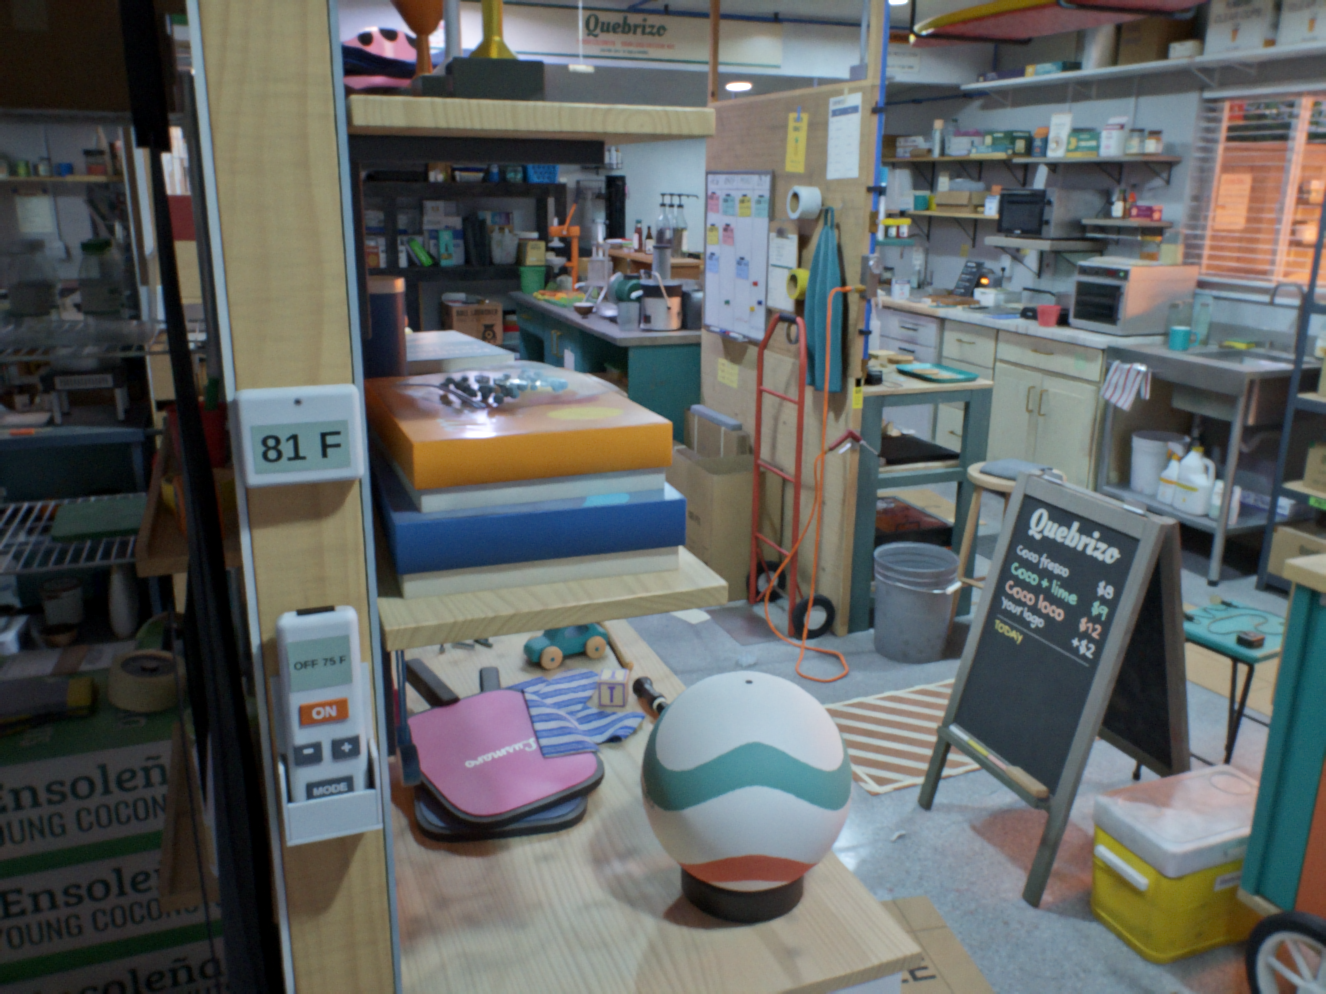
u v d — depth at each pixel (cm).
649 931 102.1
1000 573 271.4
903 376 397.9
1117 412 498.3
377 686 73.3
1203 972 226.2
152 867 156.3
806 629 374.8
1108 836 234.7
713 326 465.7
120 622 341.2
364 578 71.1
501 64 75.6
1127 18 413.4
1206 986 222.3
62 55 171.3
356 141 74.8
